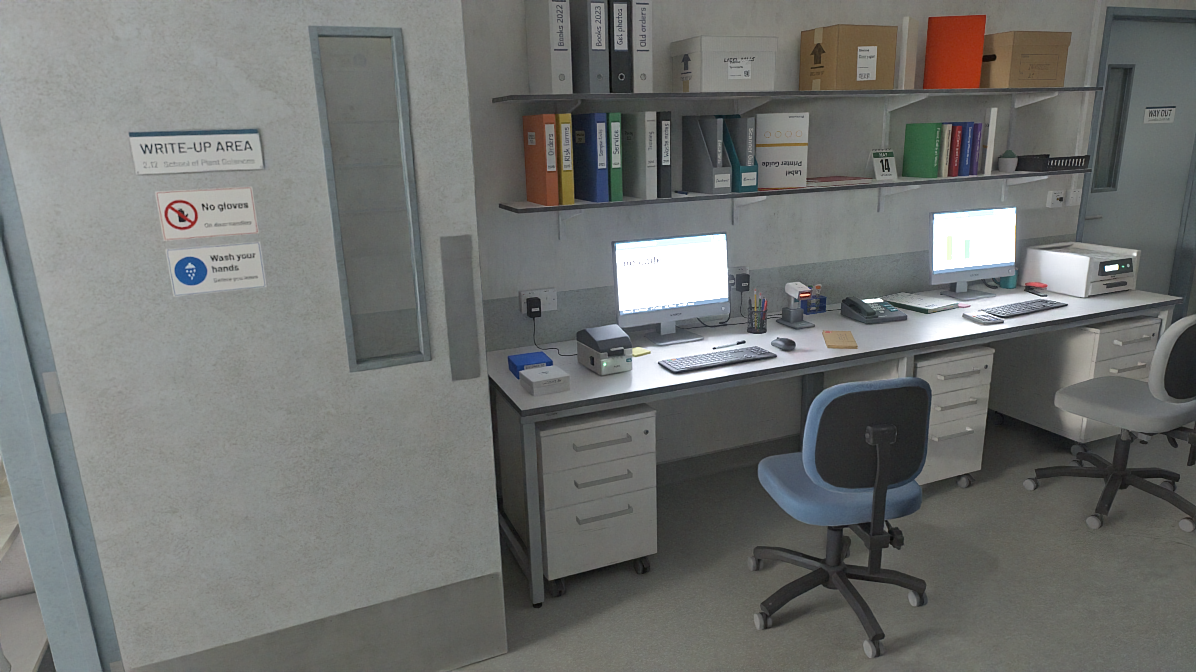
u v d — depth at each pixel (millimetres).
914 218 3710
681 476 3531
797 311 3252
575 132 2882
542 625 2526
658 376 2664
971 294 3696
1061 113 3923
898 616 2515
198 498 1902
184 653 1974
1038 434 3911
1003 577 2710
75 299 1698
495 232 2928
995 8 3602
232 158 1760
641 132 2818
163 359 1798
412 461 2114
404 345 2893
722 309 3154
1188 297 4672
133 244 1720
